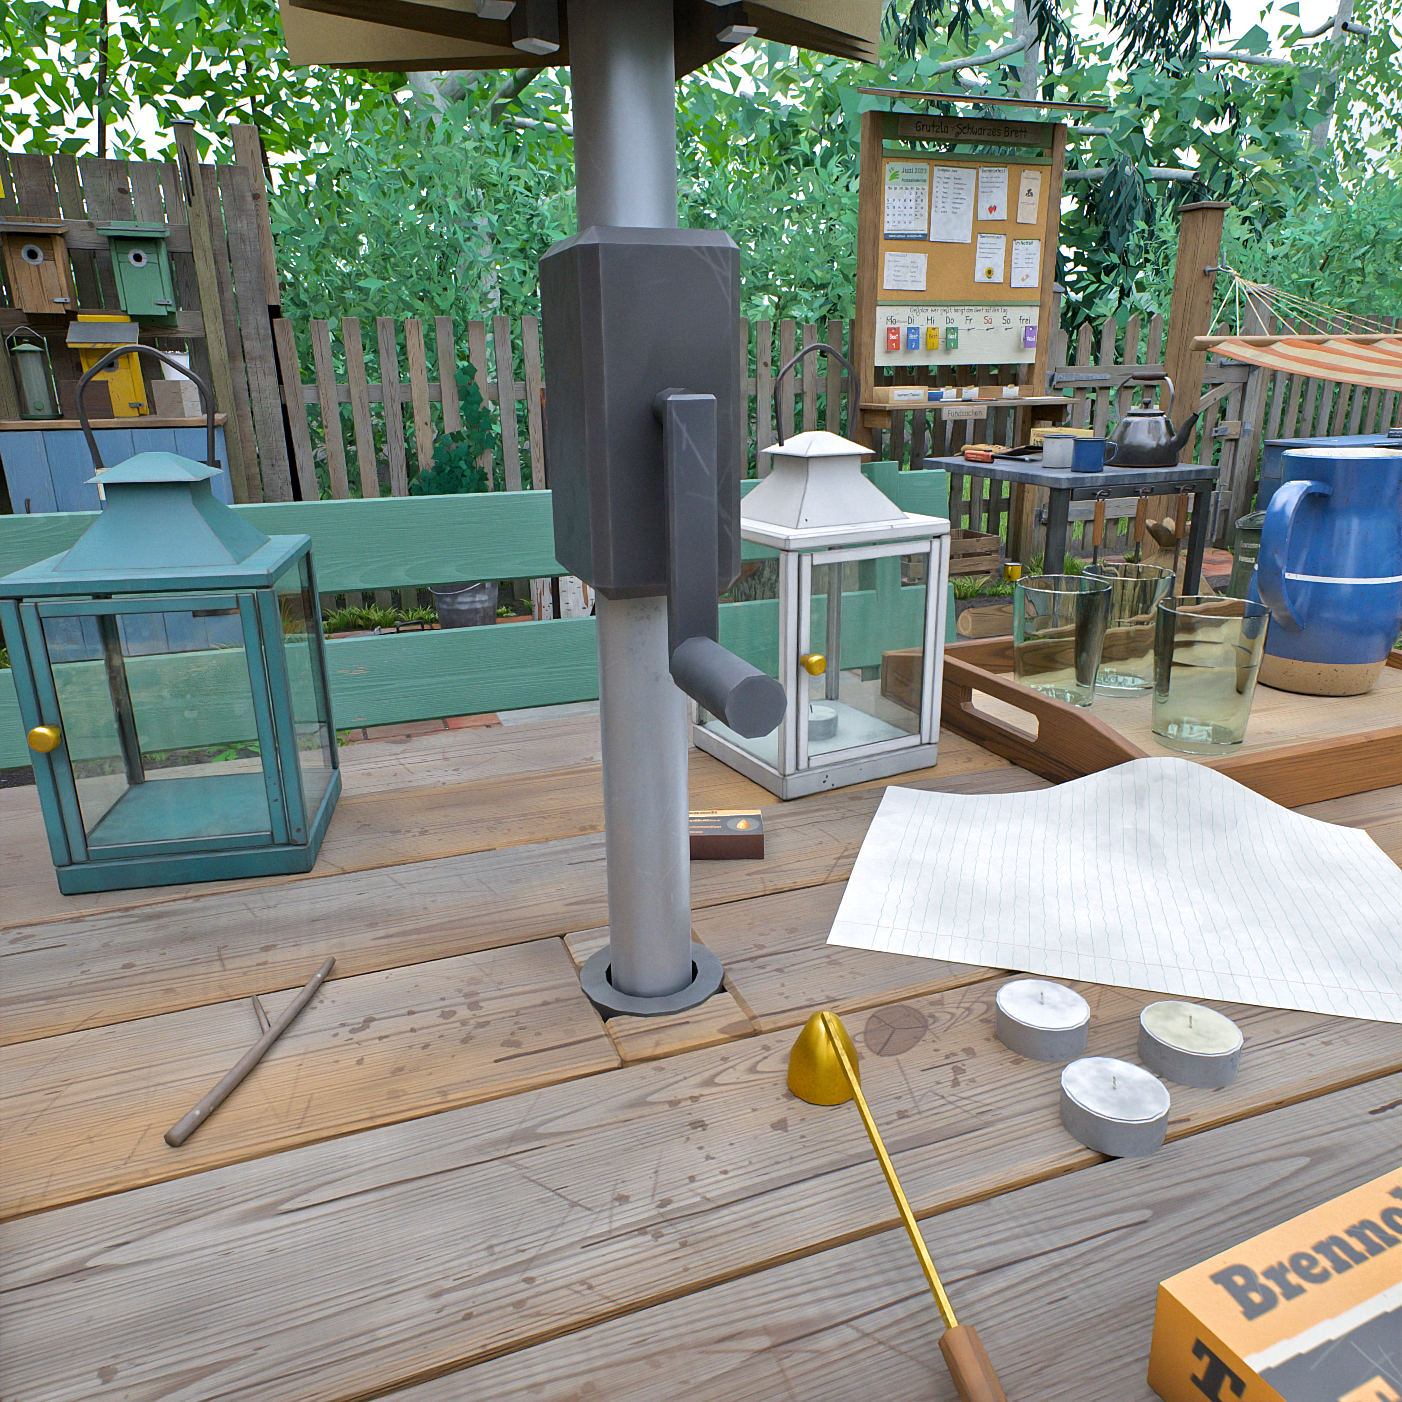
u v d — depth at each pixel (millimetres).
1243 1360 272
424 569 1307
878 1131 368
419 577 1305
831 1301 330
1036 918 552
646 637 437
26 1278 345
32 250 3614
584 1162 388
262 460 4142
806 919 554
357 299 4585
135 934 550
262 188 3953
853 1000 484
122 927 557
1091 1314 325
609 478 386
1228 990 488
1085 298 12181
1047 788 687
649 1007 477
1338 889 579
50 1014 483
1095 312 11706
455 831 665
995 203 4752
